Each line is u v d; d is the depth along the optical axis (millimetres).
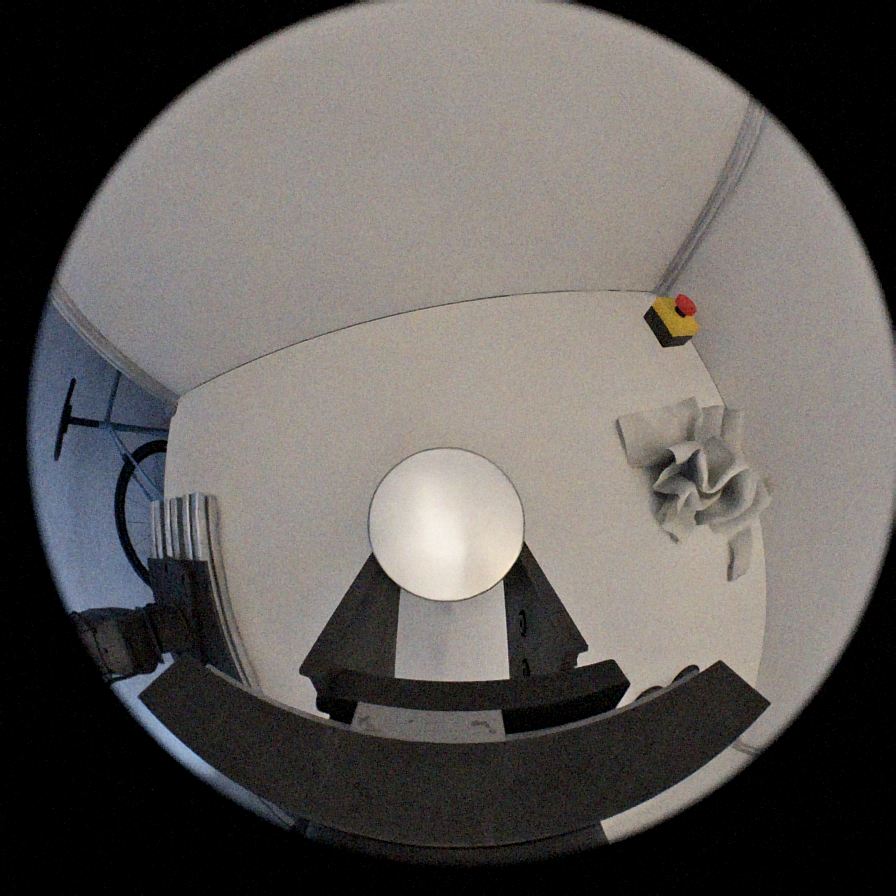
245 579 223
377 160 153
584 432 301
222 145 62
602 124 125
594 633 219
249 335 287
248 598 214
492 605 234
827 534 97
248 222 154
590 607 230
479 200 222
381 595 64
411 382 318
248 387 314
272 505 259
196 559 188
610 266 342
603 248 306
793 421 185
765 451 246
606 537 258
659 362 346
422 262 287
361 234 227
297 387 314
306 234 200
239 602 210
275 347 329
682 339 340
